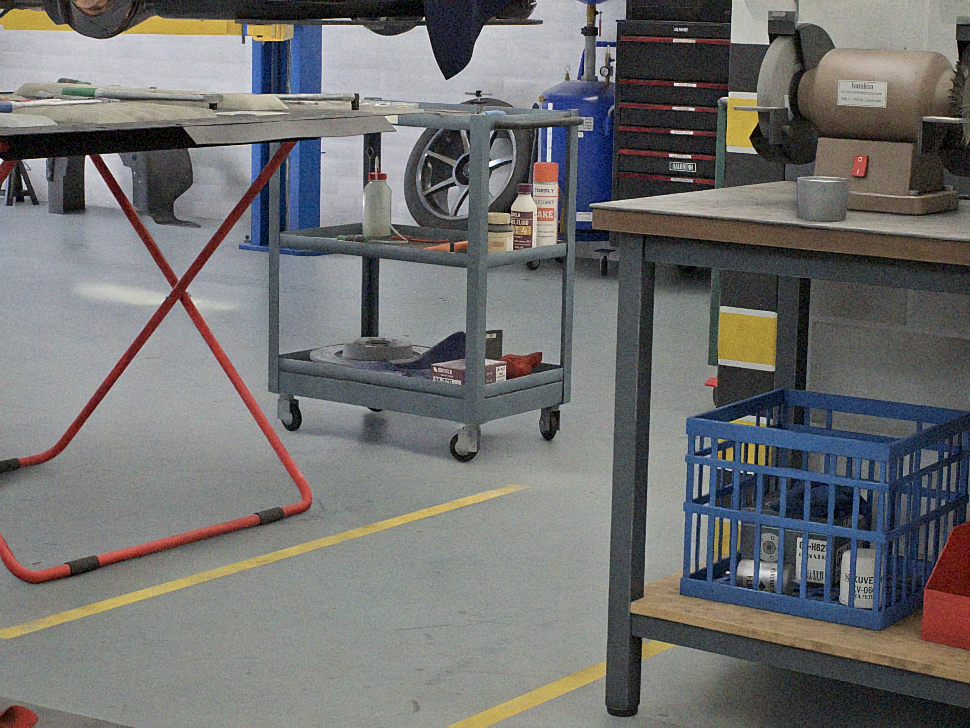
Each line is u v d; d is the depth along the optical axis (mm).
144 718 3672
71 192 11529
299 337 7607
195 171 11317
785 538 3808
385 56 10519
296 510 5072
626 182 9059
